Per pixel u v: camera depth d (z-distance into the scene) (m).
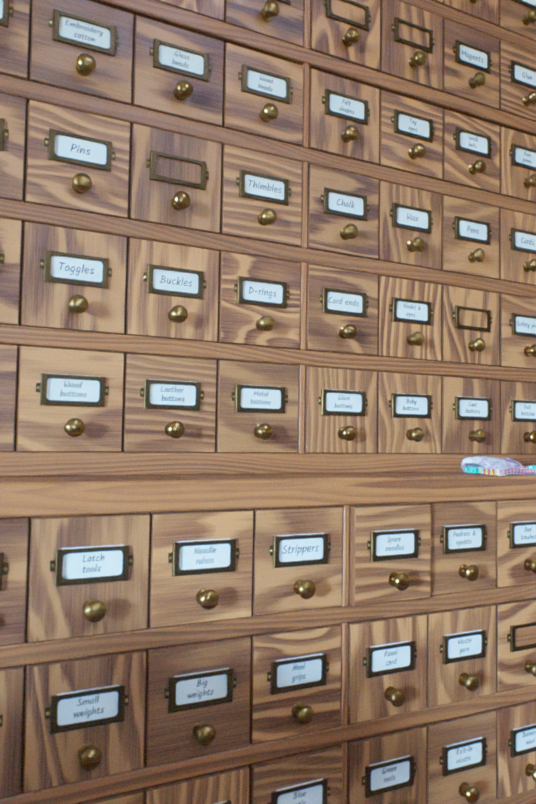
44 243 0.739
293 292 0.878
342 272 0.913
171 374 0.799
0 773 0.605
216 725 0.701
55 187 0.745
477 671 0.863
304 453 0.885
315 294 0.892
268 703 0.729
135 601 0.666
